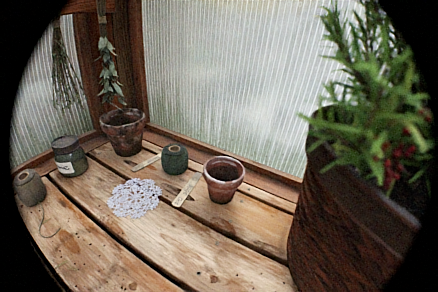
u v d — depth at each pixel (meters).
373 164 0.113
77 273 0.232
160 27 0.435
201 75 0.445
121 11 0.418
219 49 0.396
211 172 0.384
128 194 0.372
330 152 0.148
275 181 0.452
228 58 0.396
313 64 0.327
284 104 0.385
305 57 0.328
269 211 0.373
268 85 0.383
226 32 0.372
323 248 0.182
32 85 0.348
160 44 0.458
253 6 0.326
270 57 0.356
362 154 0.131
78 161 0.385
